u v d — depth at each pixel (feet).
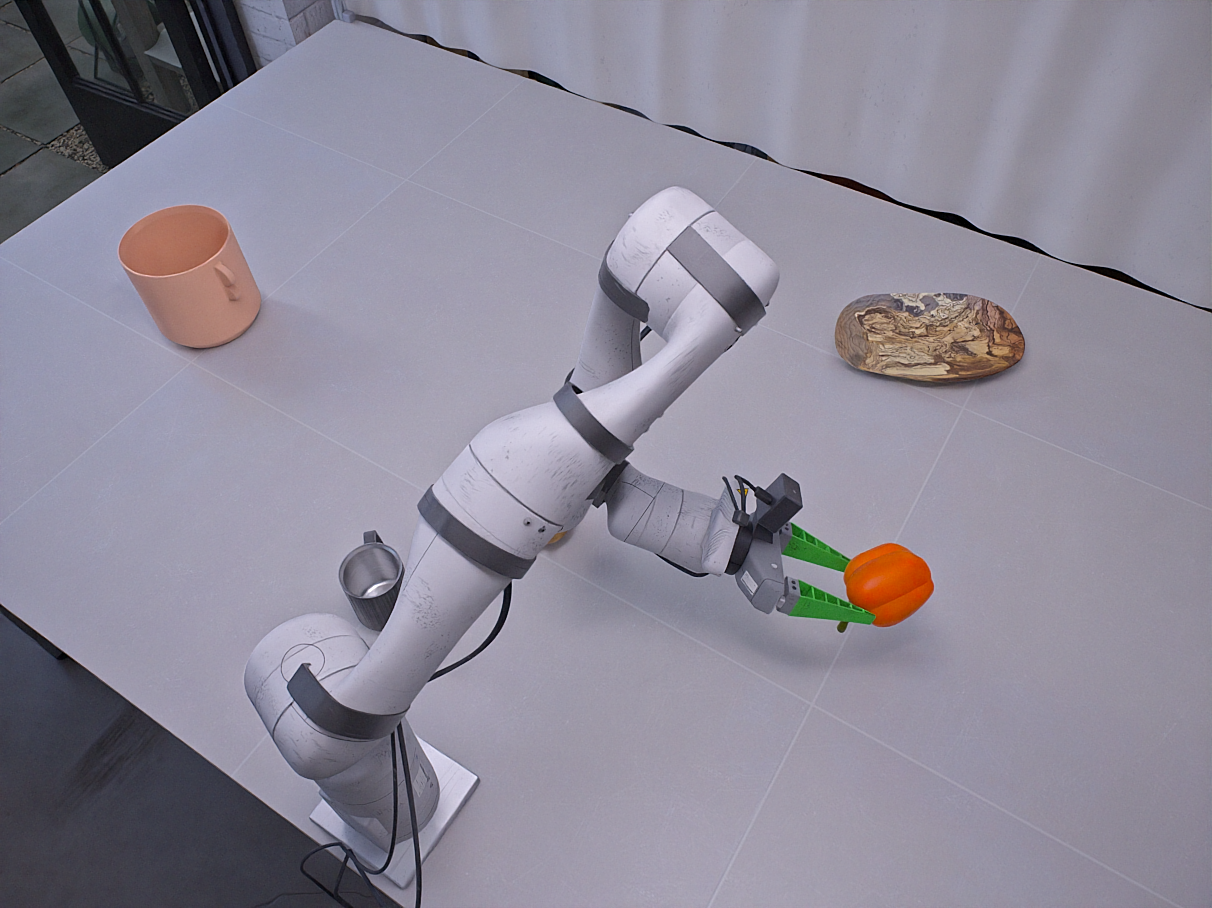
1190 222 4.181
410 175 5.166
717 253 1.998
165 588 3.629
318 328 4.466
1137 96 3.916
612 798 3.107
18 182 9.540
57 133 10.046
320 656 2.234
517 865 2.988
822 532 3.711
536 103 5.557
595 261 4.705
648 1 4.893
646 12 4.954
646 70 5.220
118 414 4.170
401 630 2.134
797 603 2.886
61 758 5.916
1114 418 4.022
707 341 2.038
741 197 4.983
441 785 3.104
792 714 3.266
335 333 4.443
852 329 4.278
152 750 5.933
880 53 4.461
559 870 2.976
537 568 3.643
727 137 5.262
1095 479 3.833
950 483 3.839
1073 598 3.510
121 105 8.625
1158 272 4.429
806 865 2.967
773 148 5.132
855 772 3.140
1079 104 4.115
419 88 5.683
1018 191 4.538
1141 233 4.379
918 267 4.622
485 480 2.096
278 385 4.252
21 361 4.381
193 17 9.751
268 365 4.328
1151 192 4.219
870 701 3.288
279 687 2.201
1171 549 3.627
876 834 3.019
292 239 4.863
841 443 3.976
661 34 4.977
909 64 4.403
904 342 4.282
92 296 4.638
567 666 3.394
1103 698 3.274
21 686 6.217
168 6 7.234
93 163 9.732
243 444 4.050
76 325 4.517
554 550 3.691
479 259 4.735
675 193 2.068
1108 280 4.535
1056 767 3.134
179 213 4.280
